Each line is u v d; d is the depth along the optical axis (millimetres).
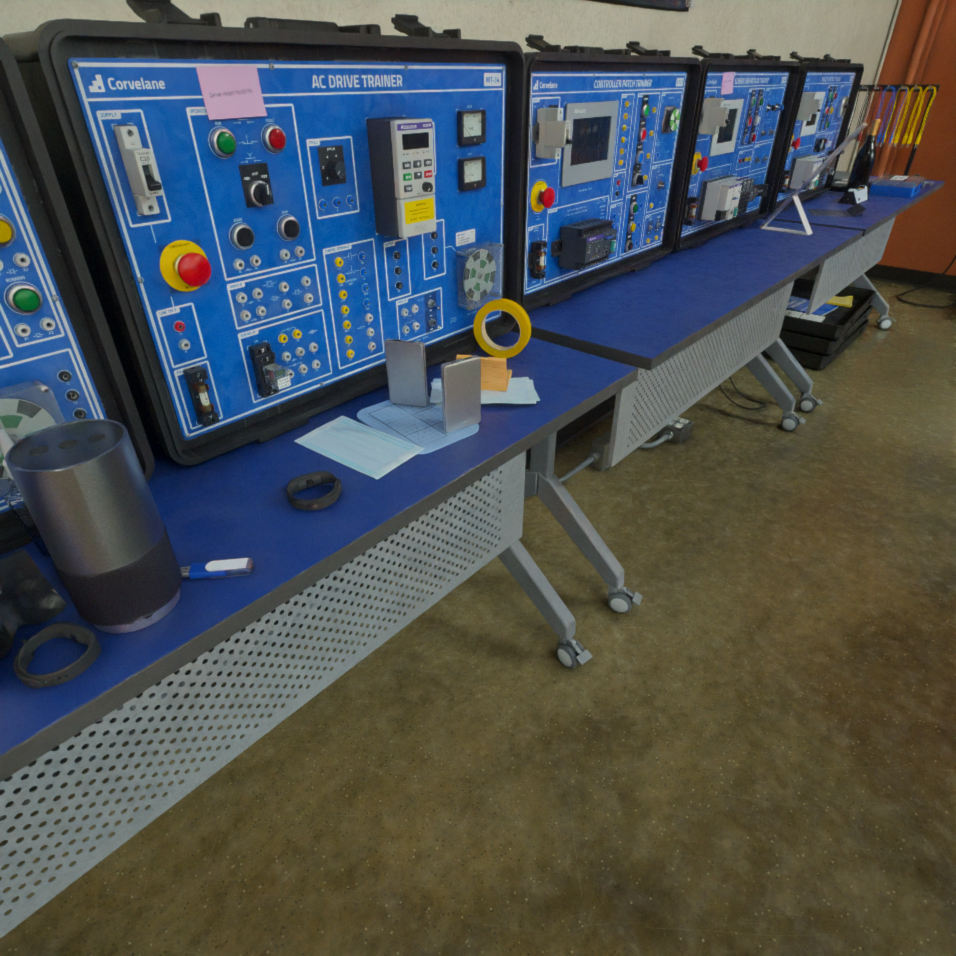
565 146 1193
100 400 734
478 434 932
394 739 1334
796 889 1085
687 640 1564
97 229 653
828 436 2442
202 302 784
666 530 1943
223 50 700
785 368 2595
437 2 1279
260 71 736
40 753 518
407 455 871
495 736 1339
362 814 1199
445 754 1304
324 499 765
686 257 1831
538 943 1019
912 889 1084
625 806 1210
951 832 1165
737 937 1025
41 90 610
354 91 836
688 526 1959
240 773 1271
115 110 642
